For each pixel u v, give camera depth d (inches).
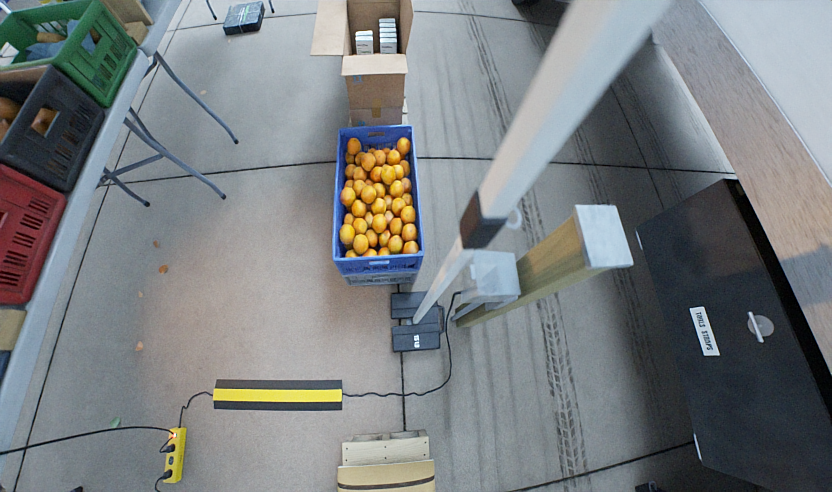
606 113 72.92
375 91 44.12
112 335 45.62
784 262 21.36
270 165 59.98
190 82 68.62
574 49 4.74
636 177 65.55
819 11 17.83
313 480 40.90
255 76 69.71
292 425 43.47
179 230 53.71
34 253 20.49
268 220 55.49
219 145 61.46
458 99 69.50
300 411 44.32
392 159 47.31
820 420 19.11
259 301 49.97
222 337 47.30
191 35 75.90
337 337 48.84
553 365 48.82
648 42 89.81
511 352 49.39
